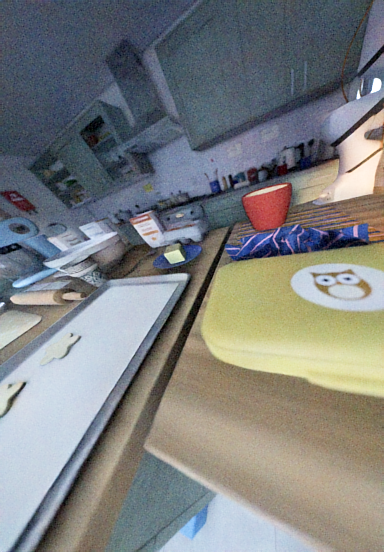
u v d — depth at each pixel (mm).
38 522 97
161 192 2208
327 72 1006
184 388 143
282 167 1304
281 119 1393
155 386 165
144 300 303
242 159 1687
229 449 103
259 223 387
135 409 148
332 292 106
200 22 980
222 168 1798
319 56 973
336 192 639
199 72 1136
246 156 1659
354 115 473
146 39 1204
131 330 240
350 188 608
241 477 92
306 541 72
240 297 130
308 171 1229
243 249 302
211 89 1185
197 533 491
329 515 75
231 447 103
